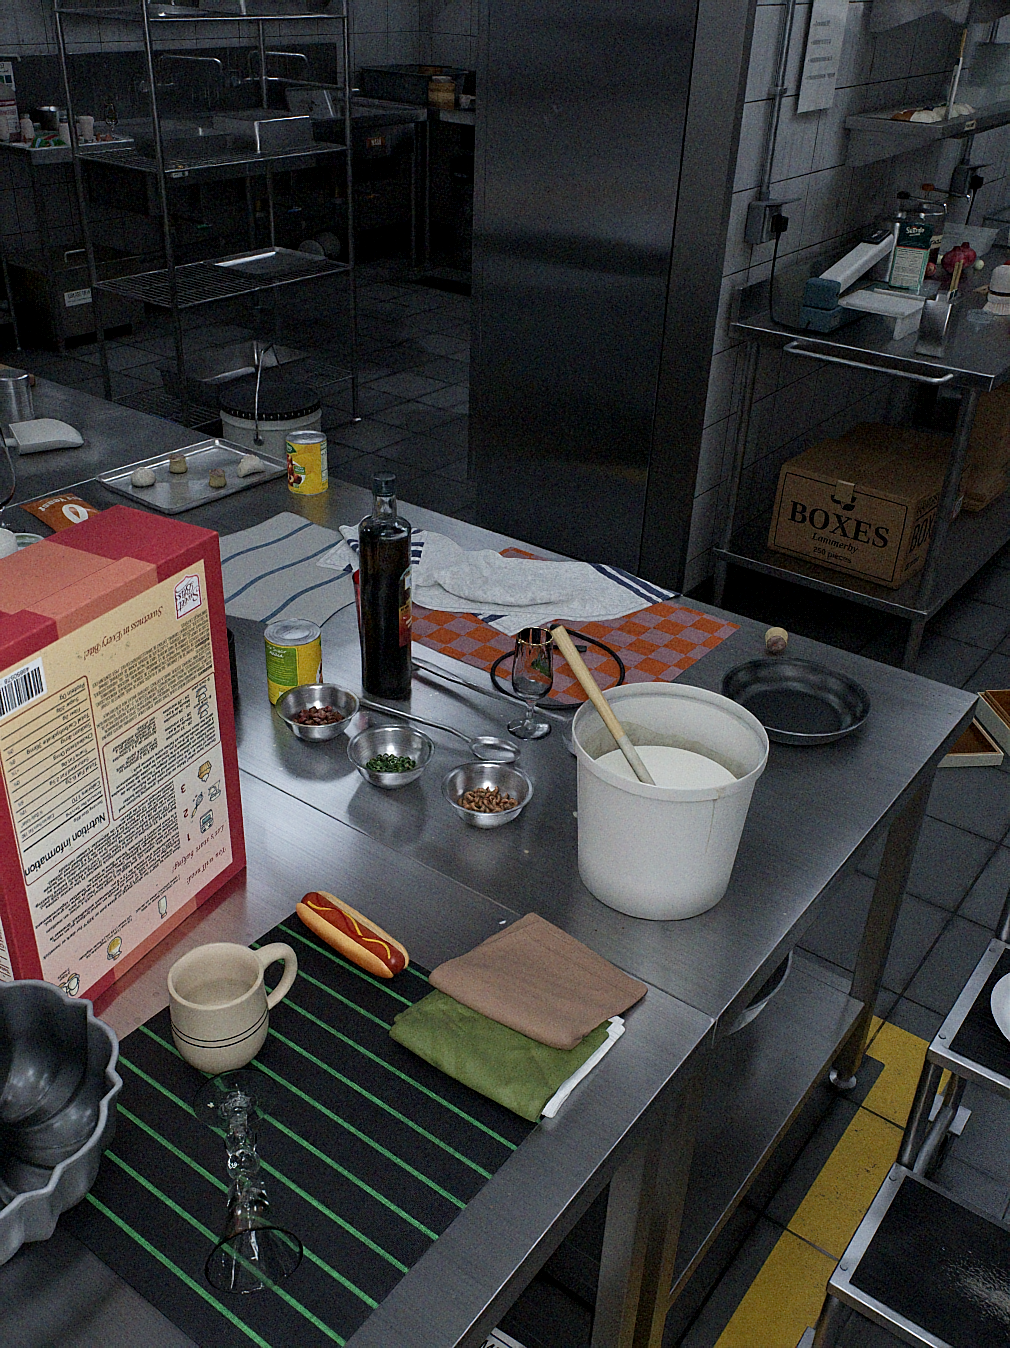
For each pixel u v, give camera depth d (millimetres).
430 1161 1076
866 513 3334
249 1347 932
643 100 3049
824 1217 1964
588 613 1957
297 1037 1191
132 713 1158
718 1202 1725
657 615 1975
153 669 1168
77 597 1072
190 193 6001
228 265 4682
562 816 1510
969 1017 1667
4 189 5903
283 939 1306
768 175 3122
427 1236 1015
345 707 1663
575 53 3107
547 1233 1028
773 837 1490
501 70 3248
